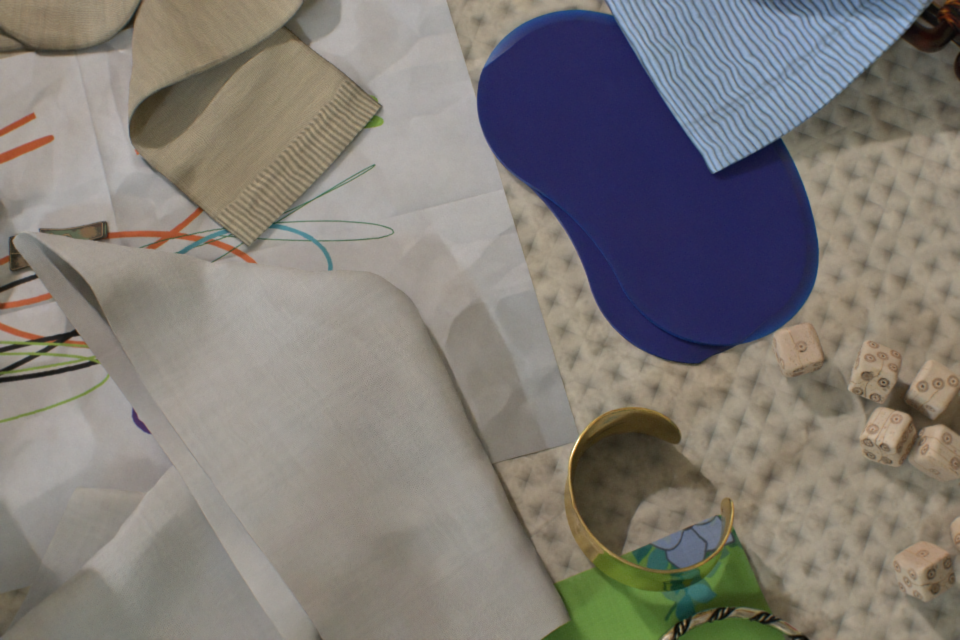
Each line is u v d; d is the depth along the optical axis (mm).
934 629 792
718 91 854
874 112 859
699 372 822
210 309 820
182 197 841
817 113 859
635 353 824
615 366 822
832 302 833
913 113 860
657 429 804
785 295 831
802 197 846
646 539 801
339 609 771
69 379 816
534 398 817
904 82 864
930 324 831
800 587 796
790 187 846
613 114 853
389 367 800
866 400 820
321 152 845
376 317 808
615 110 853
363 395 797
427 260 834
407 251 835
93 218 837
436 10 870
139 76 843
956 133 857
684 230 838
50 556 786
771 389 821
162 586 778
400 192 843
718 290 830
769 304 830
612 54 862
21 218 836
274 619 766
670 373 822
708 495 807
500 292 831
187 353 813
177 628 780
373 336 805
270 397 800
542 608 777
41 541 795
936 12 861
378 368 800
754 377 822
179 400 803
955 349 828
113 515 789
